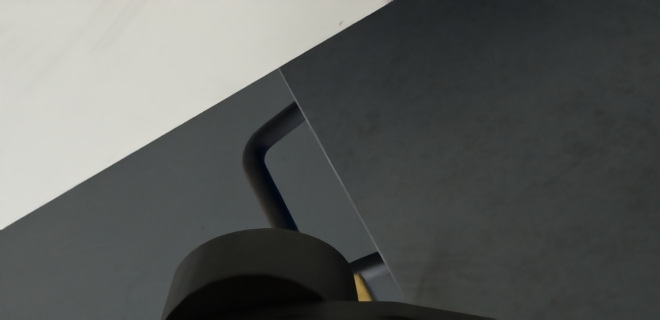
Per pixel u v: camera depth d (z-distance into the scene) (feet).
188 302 0.227
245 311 0.226
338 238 5.025
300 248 0.244
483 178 1.915
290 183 5.214
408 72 2.048
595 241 1.812
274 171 5.264
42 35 1.711
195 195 5.315
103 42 1.755
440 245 1.883
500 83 1.985
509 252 1.844
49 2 1.681
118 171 5.488
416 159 1.966
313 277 0.234
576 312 1.770
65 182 1.901
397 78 2.049
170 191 5.360
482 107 1.974
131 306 5.135
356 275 1.906
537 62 1.983
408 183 1.950
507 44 2.016
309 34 1.881
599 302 1.767
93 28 1.734
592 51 1.962
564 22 2.003
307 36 1.882
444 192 1.924
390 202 1.944
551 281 1.803
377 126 2.017
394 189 1.953
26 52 1.720
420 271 1.873
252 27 1.833
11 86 1.748
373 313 0.222
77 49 1.747
